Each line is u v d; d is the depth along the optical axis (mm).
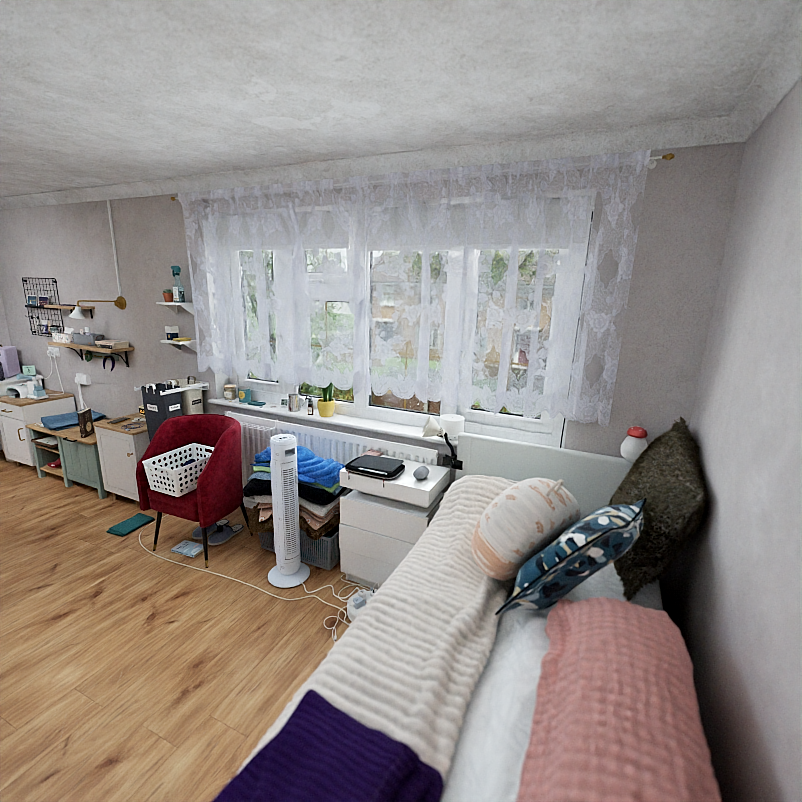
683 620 1596
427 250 2253
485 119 1738
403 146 2092
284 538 2414
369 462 2362
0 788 1439
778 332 1096
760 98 1436
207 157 2363
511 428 2465
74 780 1468
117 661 1934
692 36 1149
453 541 1776
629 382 2028
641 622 1087
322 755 841
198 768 1515
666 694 881
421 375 2421
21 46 1292
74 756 1543
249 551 2763
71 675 1859
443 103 1601
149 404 2968
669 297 1891
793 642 815
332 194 2377
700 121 1674
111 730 1636
